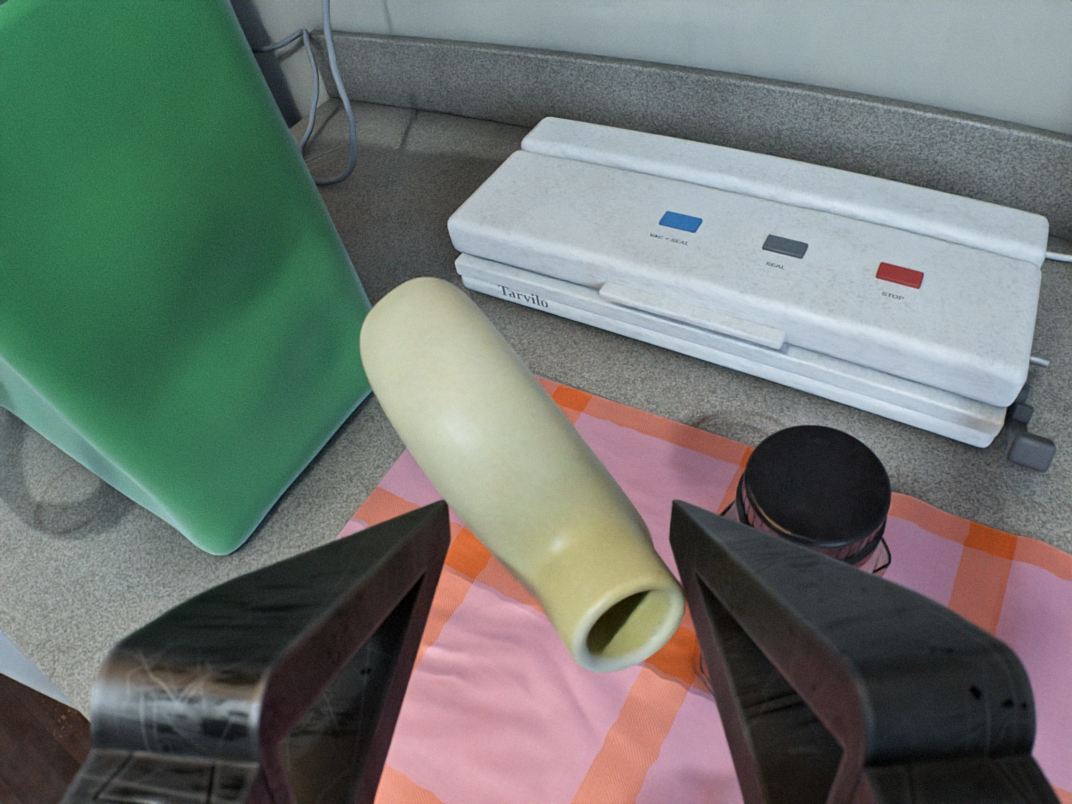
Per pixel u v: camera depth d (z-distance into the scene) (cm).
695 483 41.2
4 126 25.0
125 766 6.6
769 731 10.2
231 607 8.4
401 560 11.3
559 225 47.1
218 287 35.5
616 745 32.6
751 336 40.7
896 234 42.1
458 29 66.6
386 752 10.8
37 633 40.7
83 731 129.3
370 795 10.1
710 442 42.8
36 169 26.6
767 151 58.2
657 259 43.5
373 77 75.2
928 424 39.9
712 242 43.9
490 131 70.4
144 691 6.8
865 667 6.9
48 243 27.5
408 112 75.8
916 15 45.5
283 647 7.4
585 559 12.1
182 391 35.4
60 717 131.7
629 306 46.7
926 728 6.6
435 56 68.7
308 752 10.0
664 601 12.6
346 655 9.0
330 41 58.8
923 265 40.1
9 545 45.4
